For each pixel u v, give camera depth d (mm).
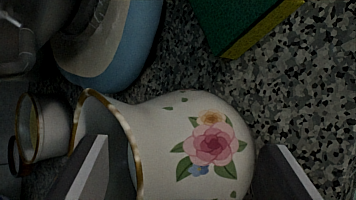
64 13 246
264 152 108
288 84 189
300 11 183
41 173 494
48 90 469
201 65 241
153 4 245
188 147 154
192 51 248
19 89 522
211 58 234
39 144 371
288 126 189
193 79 248
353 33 163
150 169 136
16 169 501
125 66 262
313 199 82
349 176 169
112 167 196
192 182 152
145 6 243
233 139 167
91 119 178
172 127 156
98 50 283
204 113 169
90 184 88
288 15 187
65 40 335
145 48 258
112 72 271
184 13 254
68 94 417
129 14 248
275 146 110
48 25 228
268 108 199
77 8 266
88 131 181
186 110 167
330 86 171
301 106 183
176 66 262
